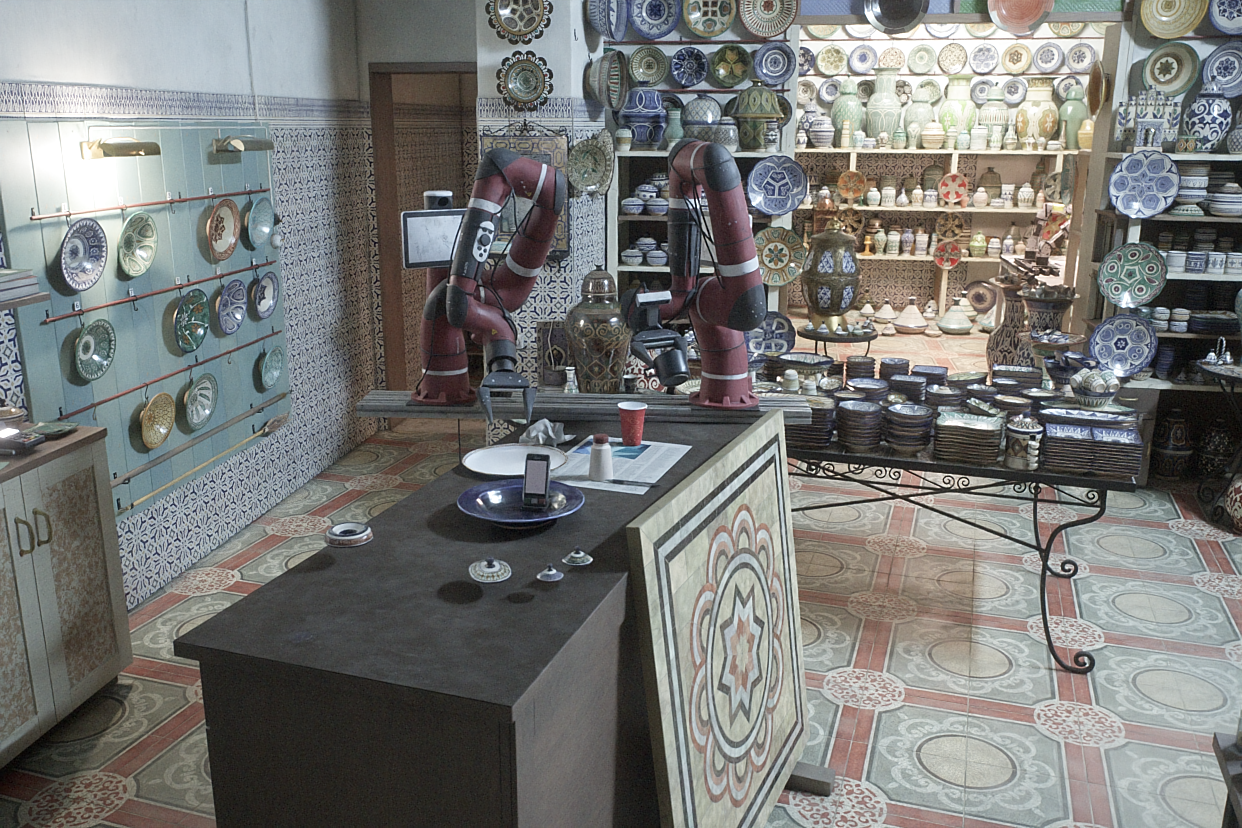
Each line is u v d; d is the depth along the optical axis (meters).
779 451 2.925
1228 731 3.295
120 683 3.549
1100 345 5.279
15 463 2.969
